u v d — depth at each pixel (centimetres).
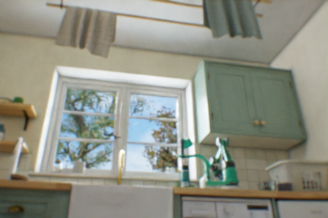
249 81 267.8
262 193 186.3
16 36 277.1
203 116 254.0
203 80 263.1
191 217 174.8
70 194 167.9
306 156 250.3
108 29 191.1
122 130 273.6
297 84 271.5
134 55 293.5
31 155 229.0
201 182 235.9
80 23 184.4
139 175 259.0
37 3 244.7
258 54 307.1
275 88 270.3
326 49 236.8
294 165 208.6
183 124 289.0
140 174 259.6
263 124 245.4
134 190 170.2
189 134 278.3
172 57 301.7
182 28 271.7
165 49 299.1
